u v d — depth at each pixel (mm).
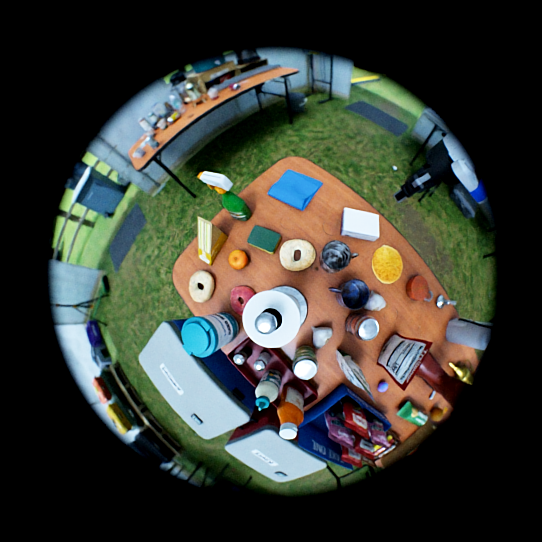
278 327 289
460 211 1025
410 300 442
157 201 1620
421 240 1116
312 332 484
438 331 400
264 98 1511
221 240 544
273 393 356
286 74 763
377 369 429
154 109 748
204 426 519
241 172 1458
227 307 535
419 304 433
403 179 1209
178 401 555
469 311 903
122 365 1435
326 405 393
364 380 318
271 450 485
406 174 1209
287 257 491
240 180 1458
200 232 496
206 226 468
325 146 1383
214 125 1498
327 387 448
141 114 755
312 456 454
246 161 1489
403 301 447
